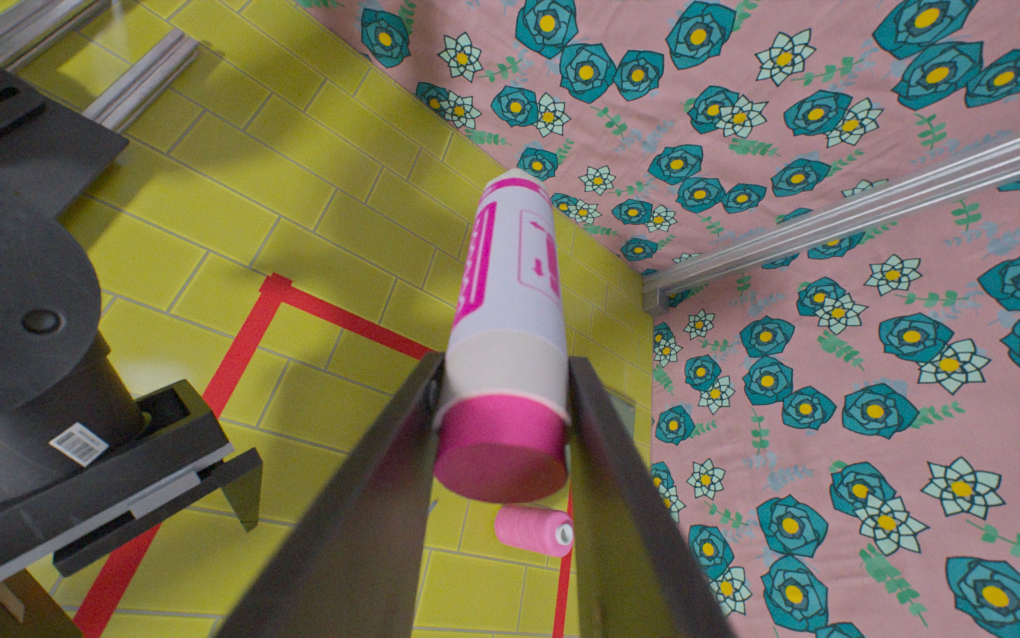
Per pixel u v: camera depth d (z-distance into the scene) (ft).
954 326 1.503
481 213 0.434
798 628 1.473
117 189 1.089
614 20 1.442
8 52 0.976
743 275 2.271
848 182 1.823
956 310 1.518
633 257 2.552
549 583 1.602
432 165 1.813
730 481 1.861
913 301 1.629
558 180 2.124
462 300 0.331
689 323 2.409
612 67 1.582
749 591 1.630
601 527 0.184
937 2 1.240
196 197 1.200
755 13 1.349
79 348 0.348
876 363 1.634
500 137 1.960
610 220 2.307
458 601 1.360
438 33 1.593
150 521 0.544
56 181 0.953
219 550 1.021
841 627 1.391
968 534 1.268
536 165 2.066
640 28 1.449
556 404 0.249
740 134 1.722
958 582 1.242
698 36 1.437
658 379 2.406
